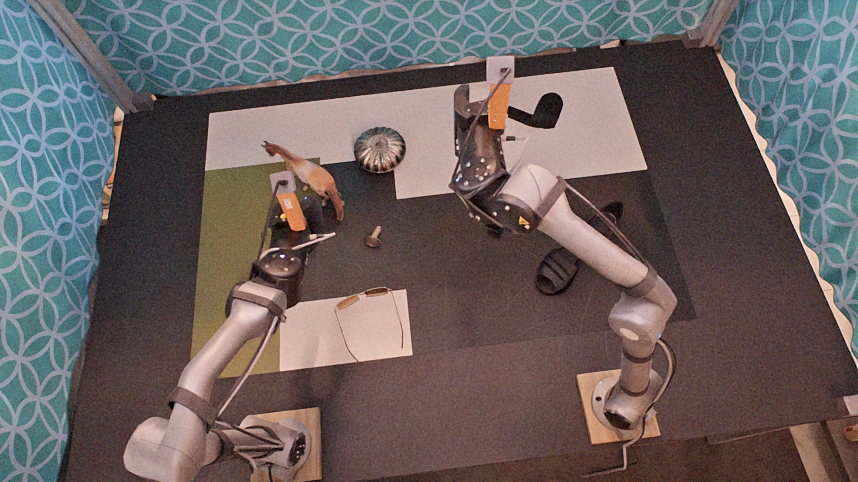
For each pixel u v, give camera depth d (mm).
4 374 1007
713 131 1408
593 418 1101
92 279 2080
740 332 1182
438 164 1393
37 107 1173
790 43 1247
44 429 1072
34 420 1051
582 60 1525
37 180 1146
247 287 802
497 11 1391
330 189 1245
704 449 1755
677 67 1503
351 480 1083
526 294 1235
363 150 1339
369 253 1293
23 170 1109
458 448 1101
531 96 1476
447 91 1493
